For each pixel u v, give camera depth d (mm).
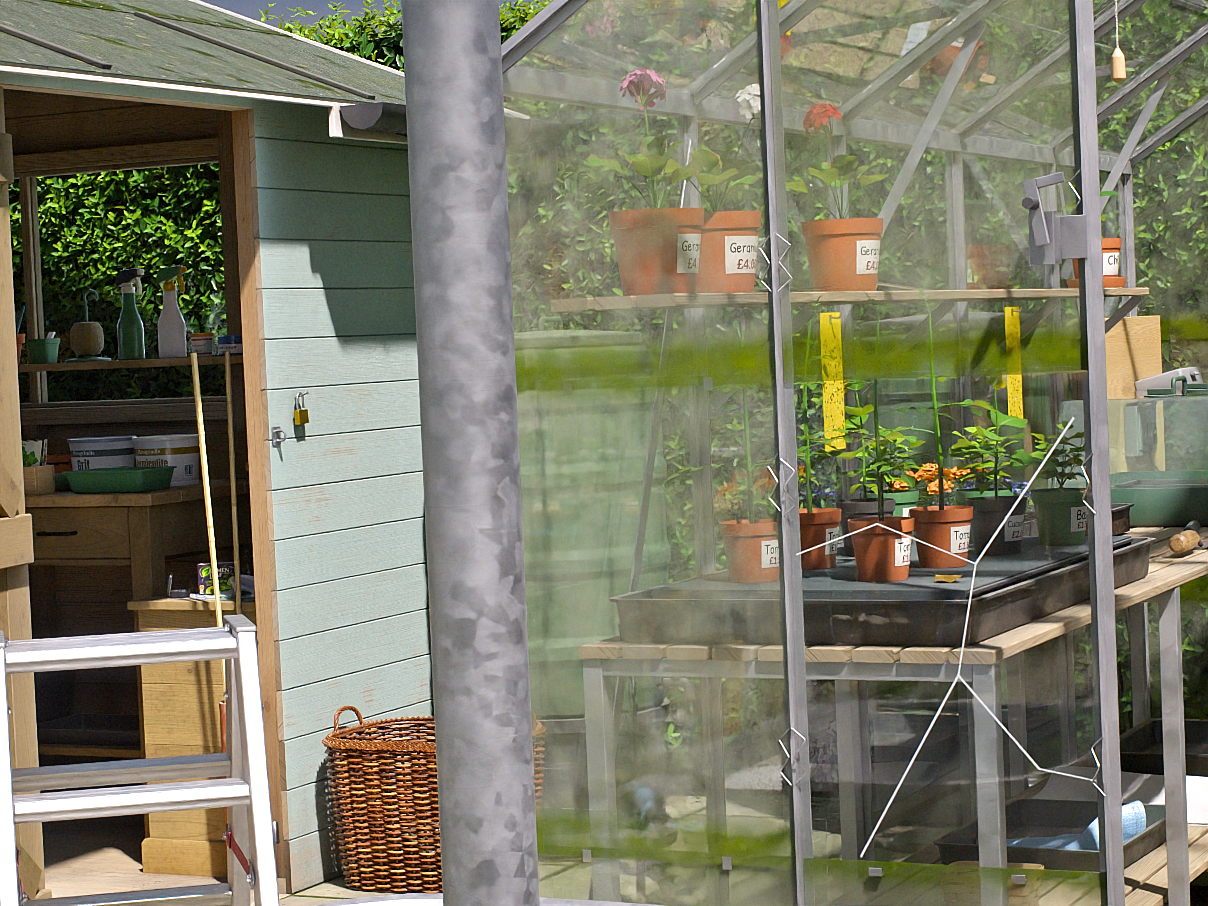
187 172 7625
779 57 3272
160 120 7092
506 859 1307
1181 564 4346
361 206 6309
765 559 3654
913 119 6708
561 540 6169
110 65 5232
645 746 4544
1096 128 3105
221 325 7662
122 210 7800
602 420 6184
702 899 5735
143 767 4448
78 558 6575
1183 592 6476
